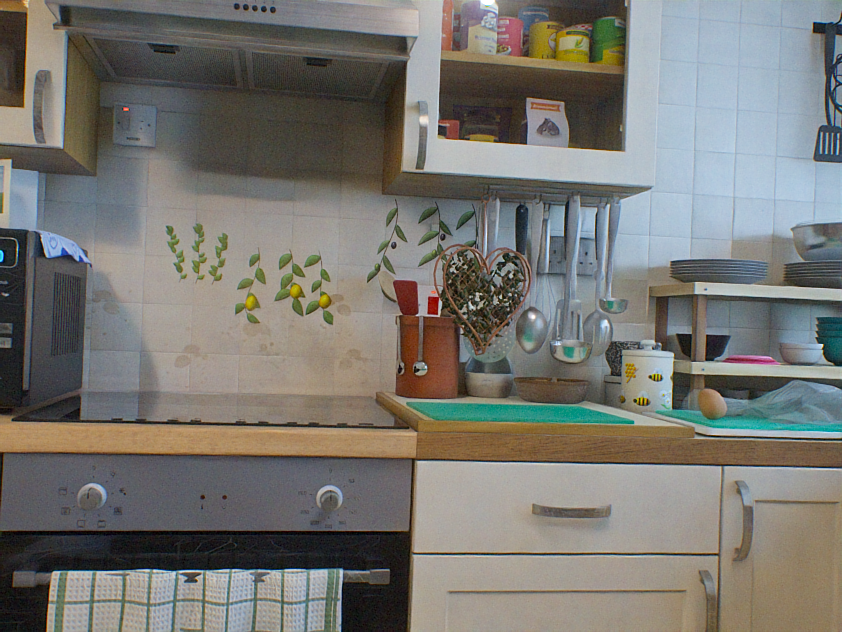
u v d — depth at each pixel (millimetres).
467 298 1815
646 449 1440
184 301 1927
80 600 1267
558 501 1417
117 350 1905
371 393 1987
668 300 2055
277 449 1350
